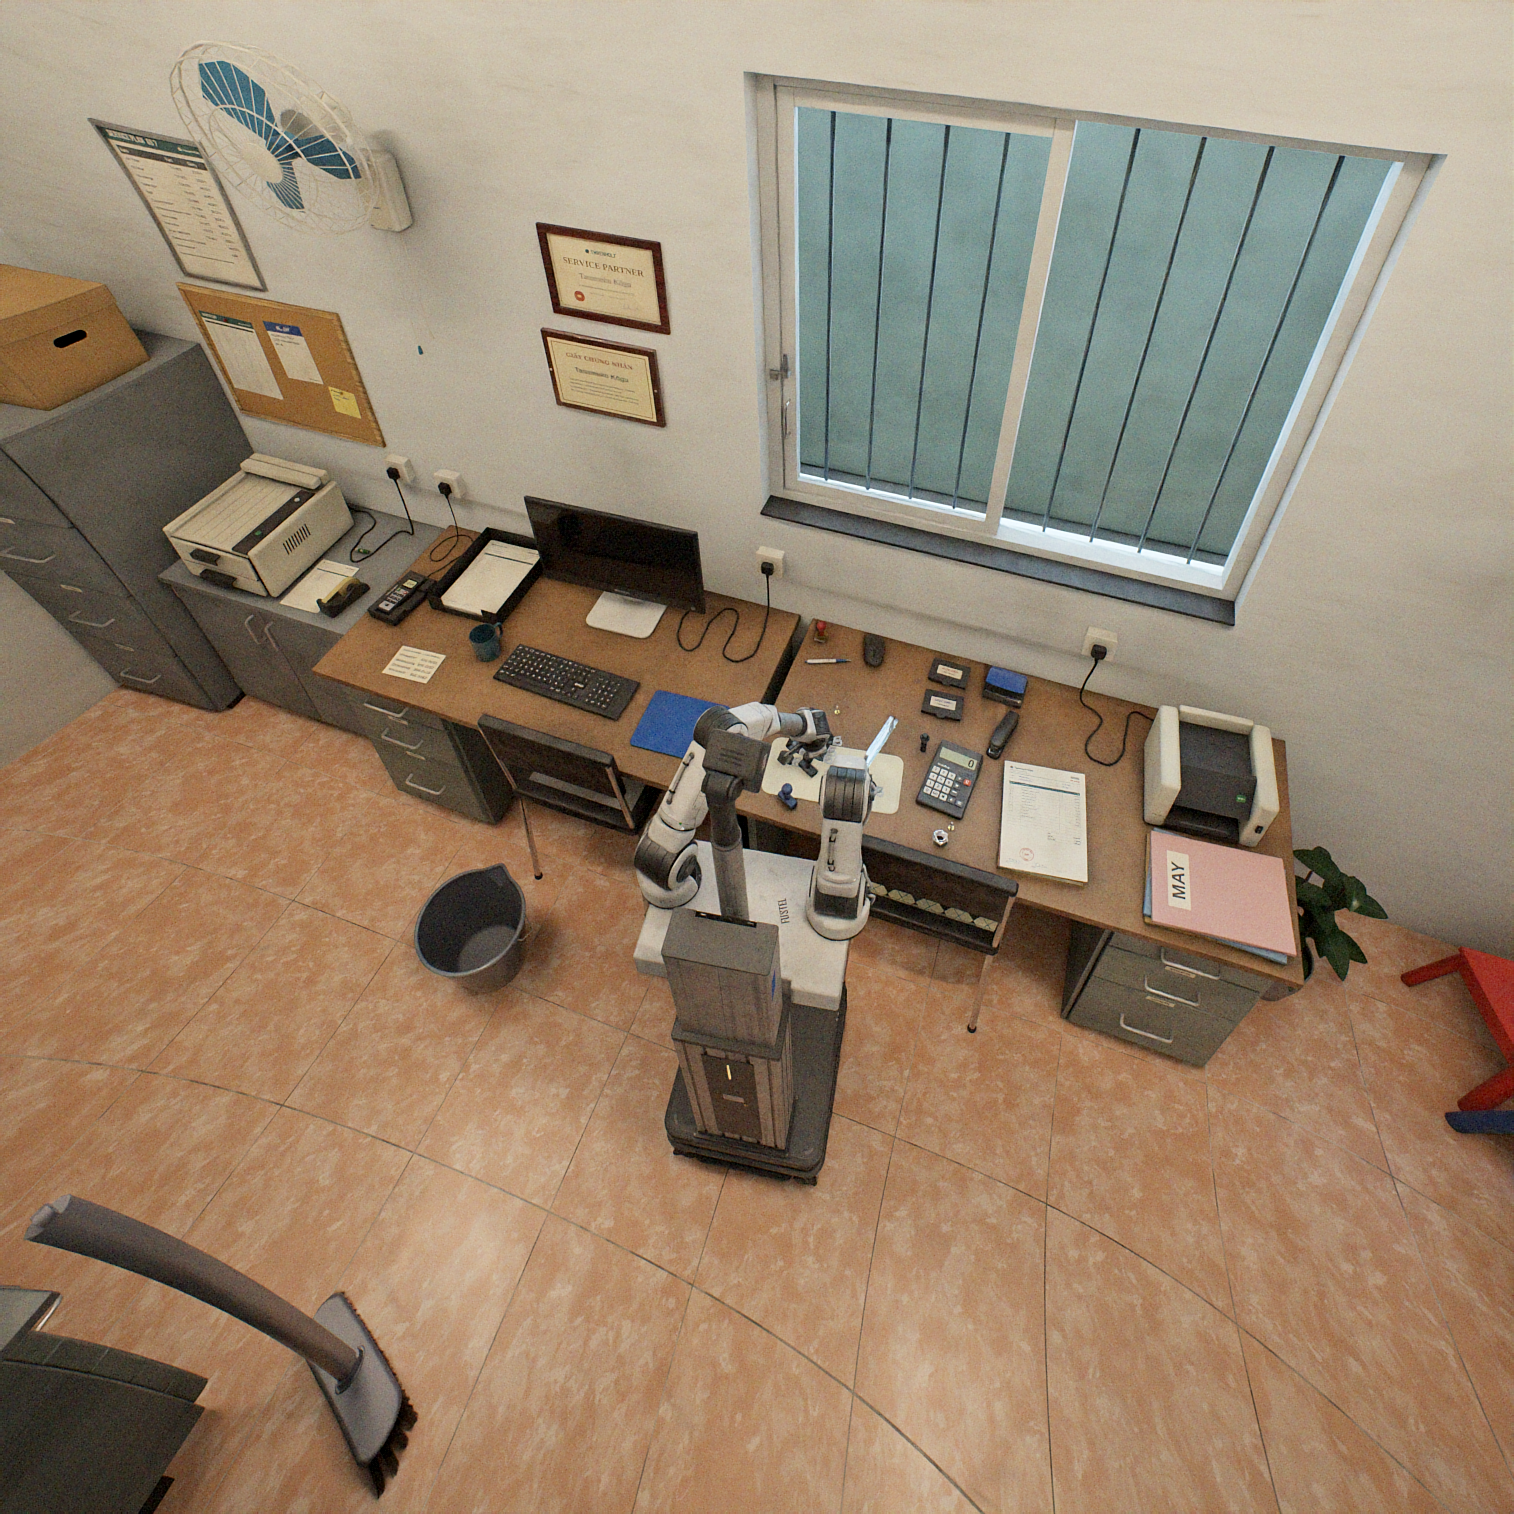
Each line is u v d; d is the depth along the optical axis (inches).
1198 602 90.91
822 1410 81.04
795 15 66.91
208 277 105.79
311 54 82.33
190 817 119.29
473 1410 82.12
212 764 125.29
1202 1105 96.05
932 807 90.03
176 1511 82.66
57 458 102.46
